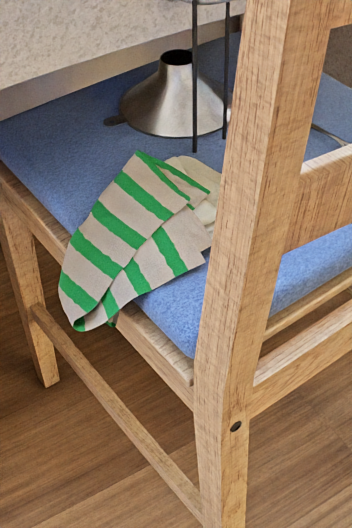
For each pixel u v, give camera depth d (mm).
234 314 492
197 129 801
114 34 677
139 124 812
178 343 612
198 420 636
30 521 979
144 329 646
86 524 977
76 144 795
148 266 646
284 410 1109
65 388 1145
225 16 694
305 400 1122
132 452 1061
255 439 1073
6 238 914
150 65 917
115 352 1196
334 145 787
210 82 828
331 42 1178
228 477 663
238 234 442
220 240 464
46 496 1008
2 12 598
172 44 1360
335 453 1051
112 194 687
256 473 1032
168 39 1347
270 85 353
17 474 1034
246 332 516
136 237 659
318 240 679
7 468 1041
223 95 833
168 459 834
